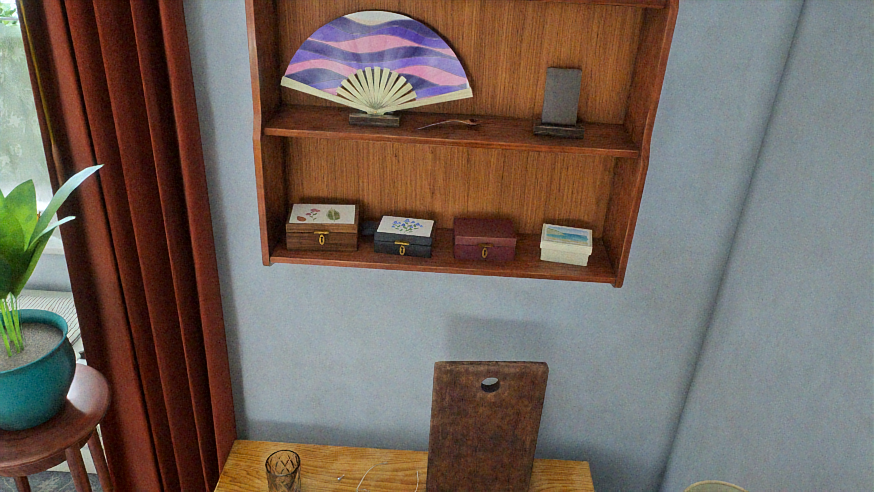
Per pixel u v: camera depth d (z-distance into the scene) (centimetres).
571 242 146.9
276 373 183.9
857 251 112.5
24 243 119.5
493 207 157.6
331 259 145.2
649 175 153.4
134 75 136.9
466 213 158.6
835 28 123.0
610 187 154.3
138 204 143.5
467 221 151.9
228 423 177.3
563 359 178.7
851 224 114.6
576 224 159.0
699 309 170.0
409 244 146.7
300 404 188.9
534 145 133.4
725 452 157.4
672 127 147.9
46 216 119.2
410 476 174.8
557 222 158.9
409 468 177.1
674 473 188.7
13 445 127.4
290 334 177.6
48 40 136.1
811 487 121.7
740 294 154.7
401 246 146.8
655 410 186.0
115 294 151.6
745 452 147.6
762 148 148.4
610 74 142.2
